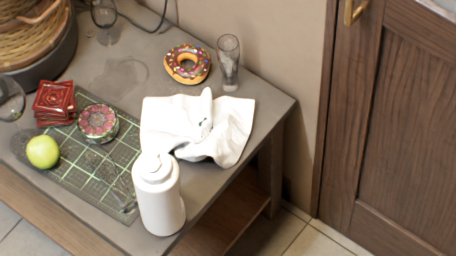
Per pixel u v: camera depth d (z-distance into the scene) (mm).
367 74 2069
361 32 1975
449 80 1919
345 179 2464
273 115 2293
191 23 2388
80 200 2203
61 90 2271
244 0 2164
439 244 2417
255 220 2743
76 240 2575
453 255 2411
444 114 2013
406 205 2385
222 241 2562
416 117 2087
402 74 2009
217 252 2548
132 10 2450
